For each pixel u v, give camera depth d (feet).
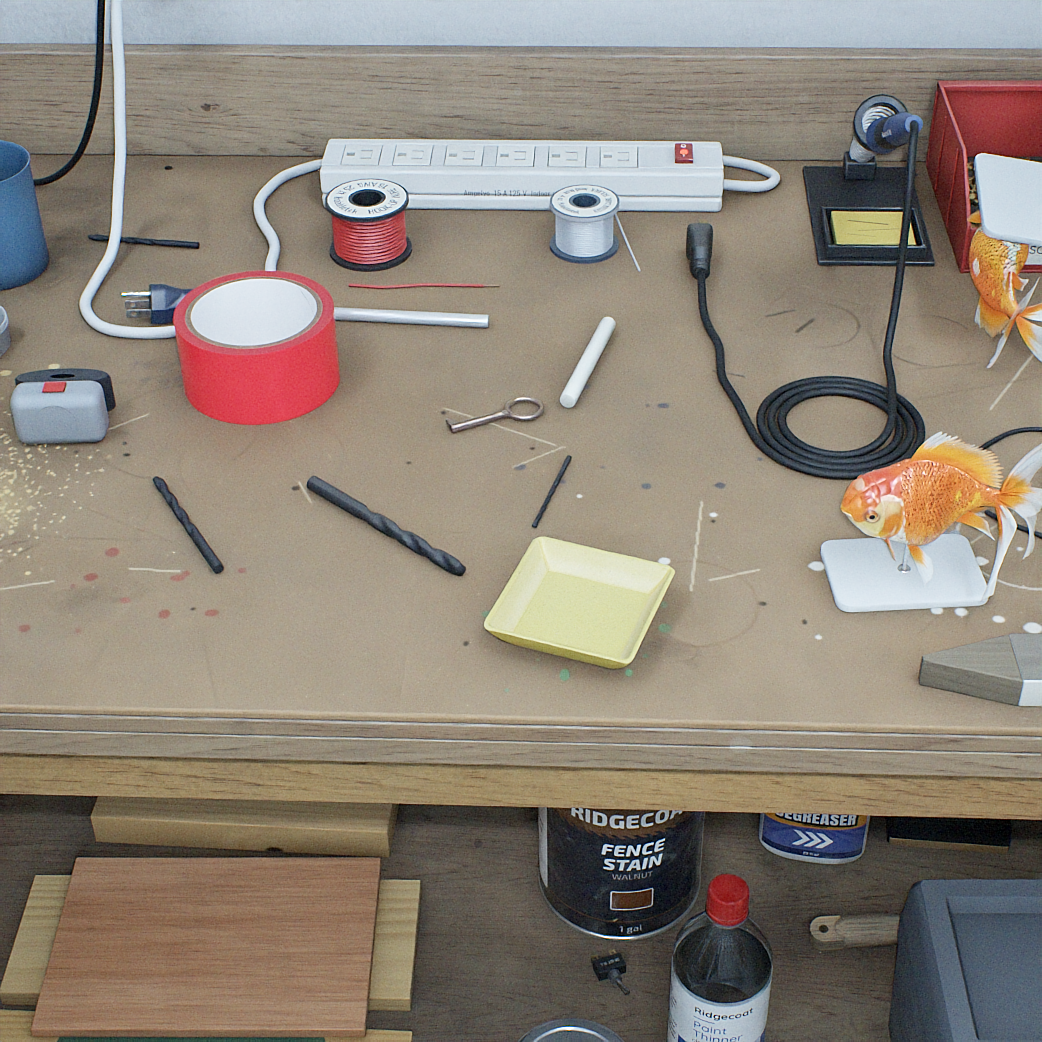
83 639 3.306
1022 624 3.299
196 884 5.663
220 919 5.553
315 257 4.385
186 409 3.883
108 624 3.337
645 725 3.125
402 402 3.891
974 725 3.097
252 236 4.471
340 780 3.488
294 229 4.495
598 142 4.600
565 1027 4.858
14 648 3.289
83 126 4.776
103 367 4.017
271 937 5.495
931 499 3.244
